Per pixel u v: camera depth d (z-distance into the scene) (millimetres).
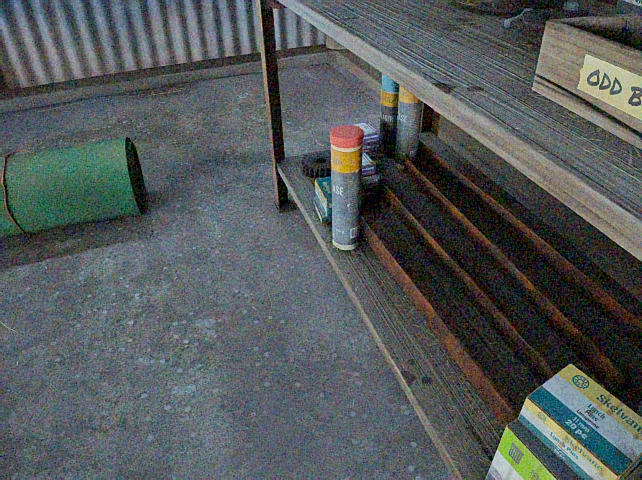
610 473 394
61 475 720
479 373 646
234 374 869
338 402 816
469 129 397
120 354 912
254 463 733
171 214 1290
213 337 941
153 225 1252
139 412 809
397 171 1157
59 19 1947
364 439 760
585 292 792
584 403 444
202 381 858
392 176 1138
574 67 370
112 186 1163
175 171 1479
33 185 1119
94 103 1974
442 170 1129
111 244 1192
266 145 1601
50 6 1911
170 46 2155
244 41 2251
